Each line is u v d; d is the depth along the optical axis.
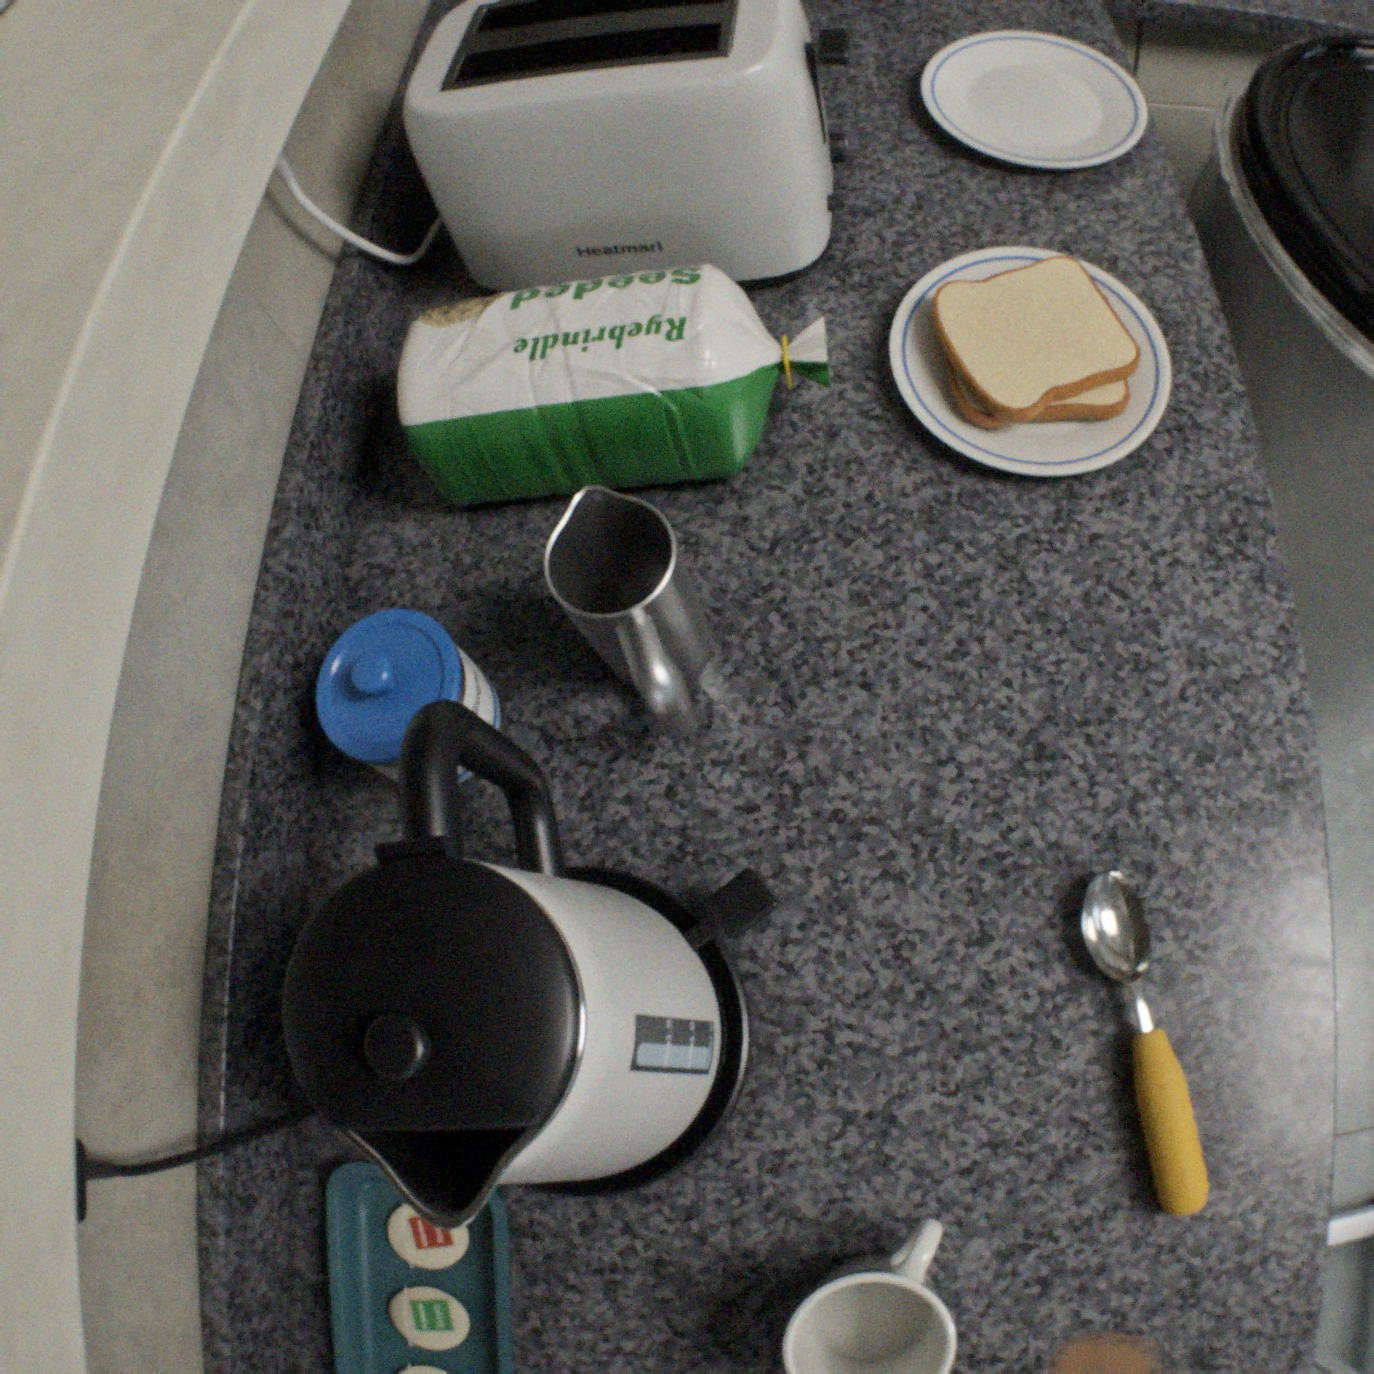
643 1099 0.414
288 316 0.638
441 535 0.682
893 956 0.543
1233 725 0.552
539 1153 0.355
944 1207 0.489
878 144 0.749
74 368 0.077
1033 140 0.724
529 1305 0.501
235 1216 0.482
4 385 0.078
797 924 0.558
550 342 0.579
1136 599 0.589
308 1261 0.525
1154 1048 0.477
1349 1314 1.065
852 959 0.546
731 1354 0.476
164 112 0.090
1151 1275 0.452
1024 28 0.784
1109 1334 0.444
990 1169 0.493
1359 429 0.644
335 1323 0.487
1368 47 0.662
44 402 0.076
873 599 0.616
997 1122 0.501
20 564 0.071
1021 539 0.614
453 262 0.774
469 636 0.652
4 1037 0.064
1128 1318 0.445
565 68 0.564
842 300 0.697
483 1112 0.336
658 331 0.570
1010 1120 0.500
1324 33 0.767
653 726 0.611
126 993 0.455
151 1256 0.426
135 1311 0.399
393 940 0.359
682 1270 0.498
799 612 0.621
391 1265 0.517
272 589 0.601
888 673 0.599
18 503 0.072
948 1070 0.516
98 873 0.446
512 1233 0.518
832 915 0.556
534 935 0.356
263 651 0.587
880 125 0.757
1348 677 0.902
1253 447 0.609
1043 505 0.619
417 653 0.570
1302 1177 0.453
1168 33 0.859
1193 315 0.651
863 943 0.548
